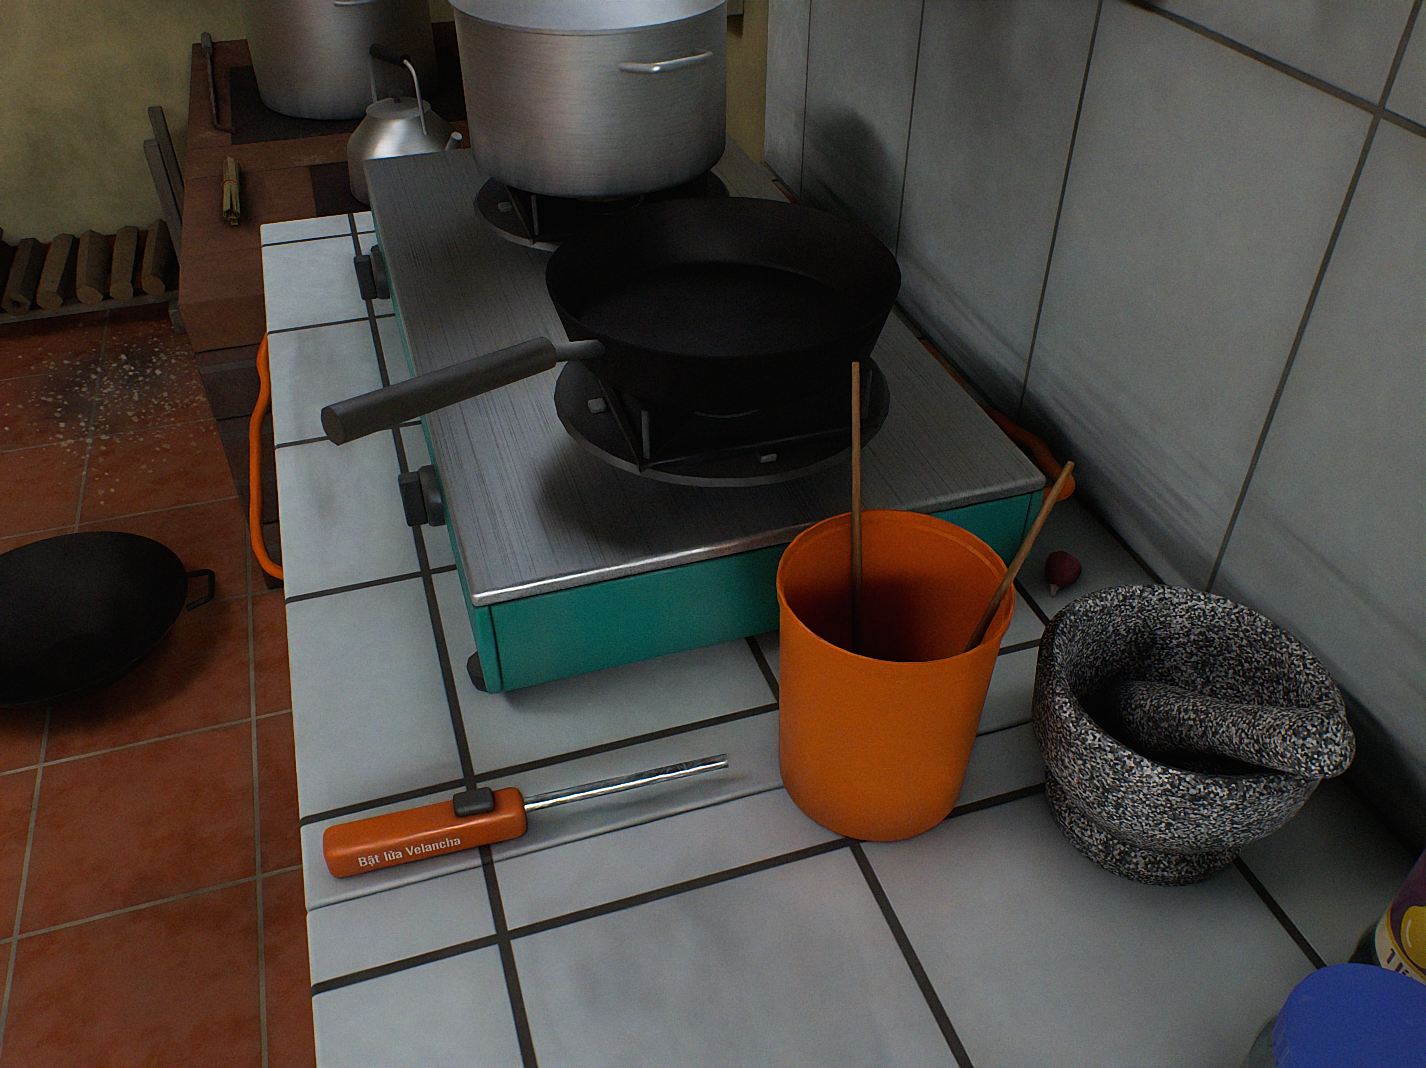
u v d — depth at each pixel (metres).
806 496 0.757
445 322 0.934
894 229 1.147
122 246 2.774
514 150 0.996
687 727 0.737
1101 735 0.588
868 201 1.191
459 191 1.136
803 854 0.663
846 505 0.750
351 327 1.131
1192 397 0.773
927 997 0.596
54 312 2.667
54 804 1.680
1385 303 0.613
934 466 0.784
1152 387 0.811
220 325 1.729
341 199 1.981
